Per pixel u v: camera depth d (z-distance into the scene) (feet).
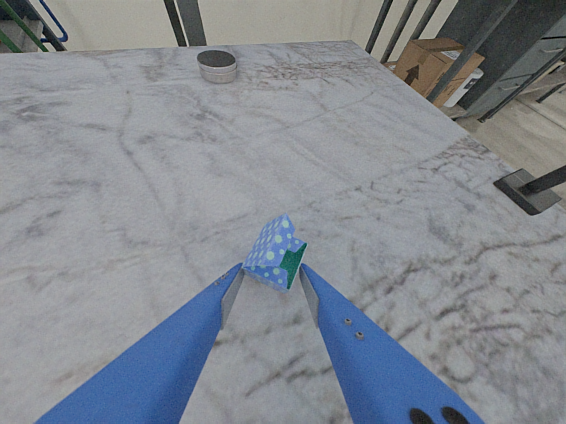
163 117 0.781
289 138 0.815
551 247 0.698
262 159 0.734
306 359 0.439
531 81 4.927
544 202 0.758
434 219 0.694
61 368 0.381
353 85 1.121
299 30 4.417
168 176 0.641
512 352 0.503
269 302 0.489
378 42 5.559
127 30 3.282
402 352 0.179
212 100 0.878
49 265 0.468
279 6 3.897
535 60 3.978
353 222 0.643
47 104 0.735
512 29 3.587
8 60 0.836
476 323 0.528
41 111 0.713
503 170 0.893
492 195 0.798
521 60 3.719
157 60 0.988
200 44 1.368
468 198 0.770
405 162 0.833
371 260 0.582
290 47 1.272
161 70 0.947
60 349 0.395
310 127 0.871
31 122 0.681
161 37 3.530
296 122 0.876
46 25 2.248
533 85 5.538
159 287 0.474
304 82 1.066
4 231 0.493
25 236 0.493
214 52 0.958
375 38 3.995
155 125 0.752
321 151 0.799
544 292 0.603
